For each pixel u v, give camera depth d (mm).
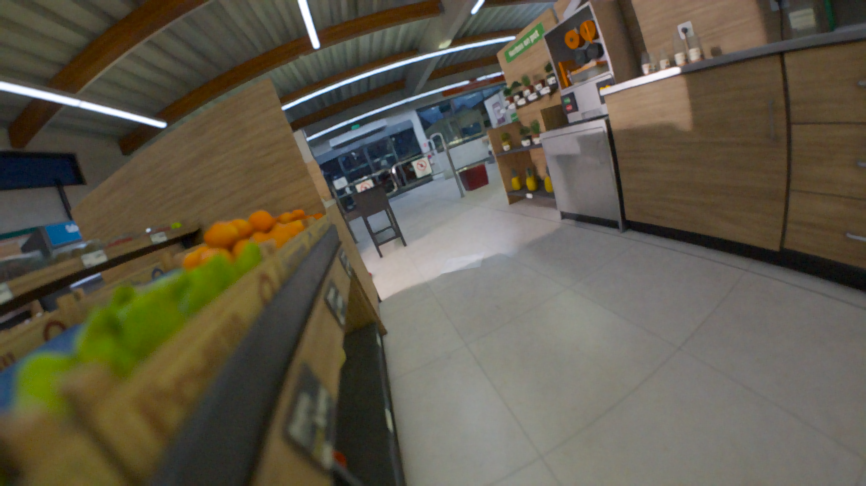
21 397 74
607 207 1499
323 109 7694
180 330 191
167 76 2730
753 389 419
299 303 501
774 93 456
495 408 802
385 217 5883
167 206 1029
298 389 330
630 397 623
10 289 232
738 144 656
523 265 1618
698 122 780
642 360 706
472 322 1296
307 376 373
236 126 1041
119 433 97
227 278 312
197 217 1087
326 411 373
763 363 449
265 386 285
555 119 1889
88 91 1891
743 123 606
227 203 1114
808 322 422
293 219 1021
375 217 6583
